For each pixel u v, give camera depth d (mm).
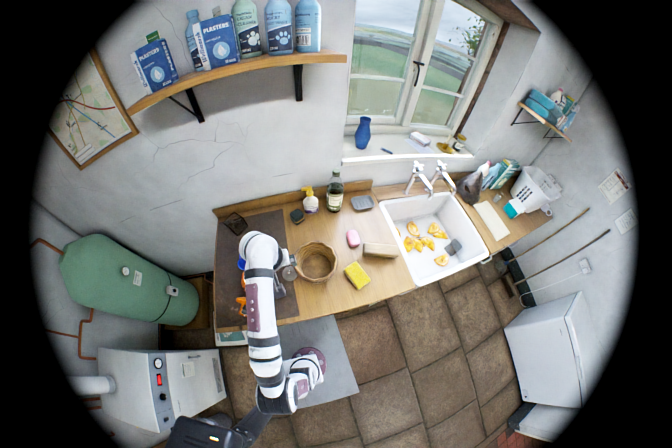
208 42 204
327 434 920
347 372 700
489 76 613
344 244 837
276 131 606
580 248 752
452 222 1100
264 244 291
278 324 639
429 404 1034
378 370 1234
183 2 135
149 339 941
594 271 613
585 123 477
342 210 940
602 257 535
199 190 710
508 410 826
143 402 364
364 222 906
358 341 1370
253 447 783
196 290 1372
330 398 629
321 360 691
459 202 1035
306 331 799
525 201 1002
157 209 692
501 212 1016
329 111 590
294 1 239
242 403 1008
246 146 618
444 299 1565
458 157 947
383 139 957
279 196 891
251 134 581
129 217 642
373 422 981
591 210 635
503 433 680
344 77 484
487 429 768
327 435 914
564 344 597
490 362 1172
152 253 968
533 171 1049
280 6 182
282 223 882
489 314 1448
